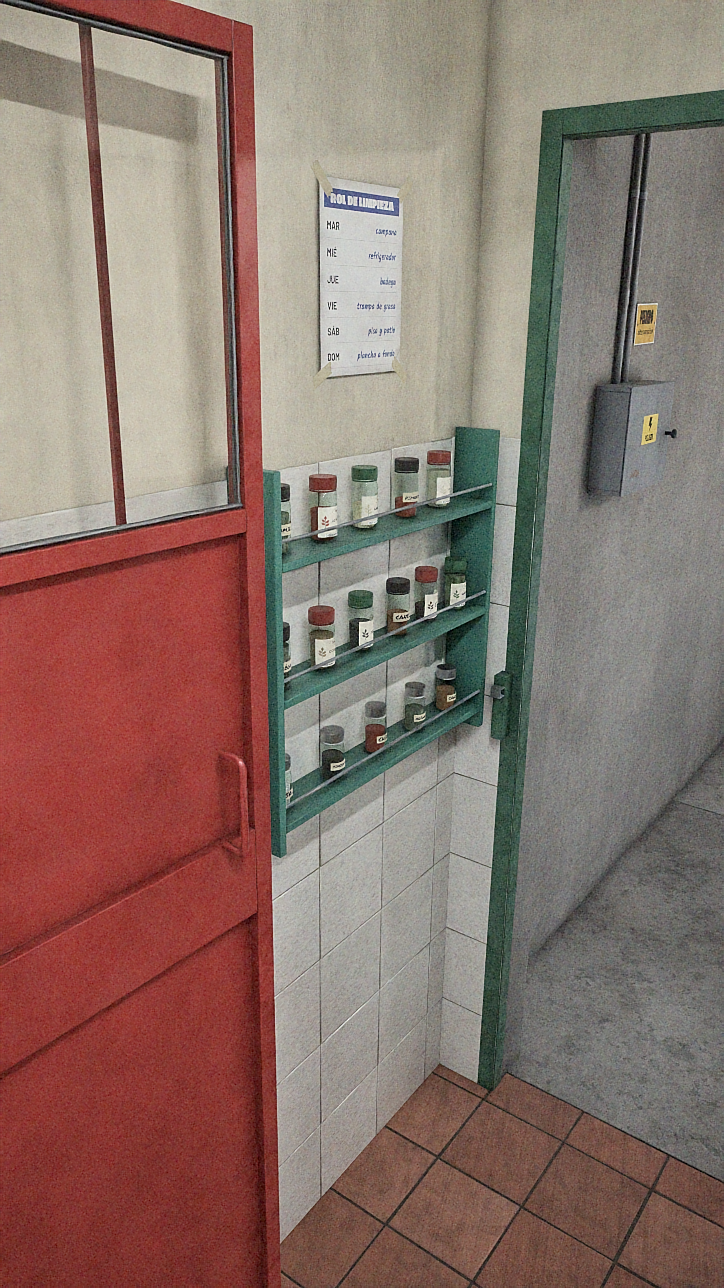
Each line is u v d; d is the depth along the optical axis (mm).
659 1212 2000
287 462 1443
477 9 1595
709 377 2989
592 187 1741
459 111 1614
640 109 1528
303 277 1386
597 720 2809
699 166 2550
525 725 1999
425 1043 2293
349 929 1881
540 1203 2016
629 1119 2227
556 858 2771
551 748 2559
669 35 1478
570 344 1803
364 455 1594
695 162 2521
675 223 2497
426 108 1538
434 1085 2320
